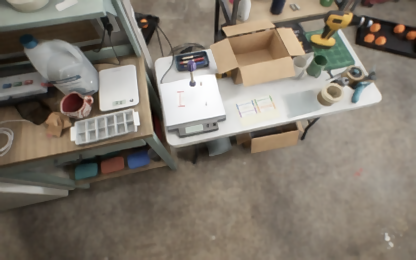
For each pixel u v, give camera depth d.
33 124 0.854
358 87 1.059
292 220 1.544
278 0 1.103
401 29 2.137
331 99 0.994
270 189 1.627
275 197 1.604
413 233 1.512
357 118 1.847
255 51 1.183
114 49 0.937
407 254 1.464
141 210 1.573
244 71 0.967
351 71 1.086
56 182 1.269
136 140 0.895
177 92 1.046
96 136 0.806
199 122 0.995
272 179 1.655
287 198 1.601
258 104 1.063
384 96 1.928
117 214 1.562
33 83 0.840
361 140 1.772
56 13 0.594
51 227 1.531
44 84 0.826
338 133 1.796
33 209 1.577
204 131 0.977
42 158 0.818
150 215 1.560
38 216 1.559
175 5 2.374
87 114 0.848
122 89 0.894
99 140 0.815
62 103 0.817
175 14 2.321
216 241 1.495
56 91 0.912
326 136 1.786
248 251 1.471
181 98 1.033
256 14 1.189
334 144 1.759
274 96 1.083
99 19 0.820
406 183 1.640
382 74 2.018
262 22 1.094
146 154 1.459
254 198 1.602
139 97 0.899
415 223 1.536
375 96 1.081
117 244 1.489
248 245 1.485
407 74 2.016
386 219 1.545
